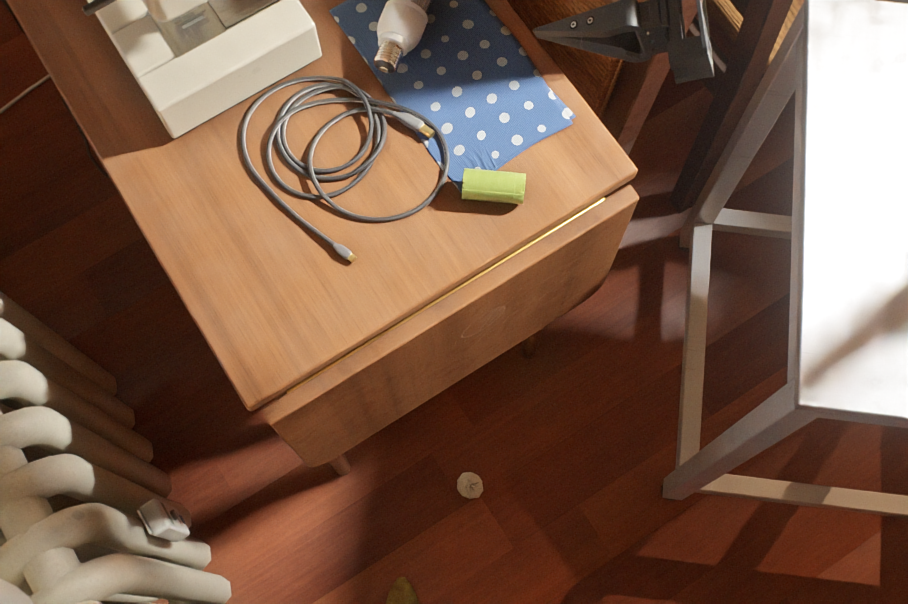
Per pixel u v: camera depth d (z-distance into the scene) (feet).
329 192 3.397
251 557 5.416
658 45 2.192
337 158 3.434
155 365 5.738
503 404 5.651
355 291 3.292
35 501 3.309
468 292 3.358
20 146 6.159
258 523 5.470
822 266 3.365
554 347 5.746
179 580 3.882
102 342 5.782
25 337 3.760
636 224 5.964
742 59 4.367
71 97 3.516
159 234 3.358
